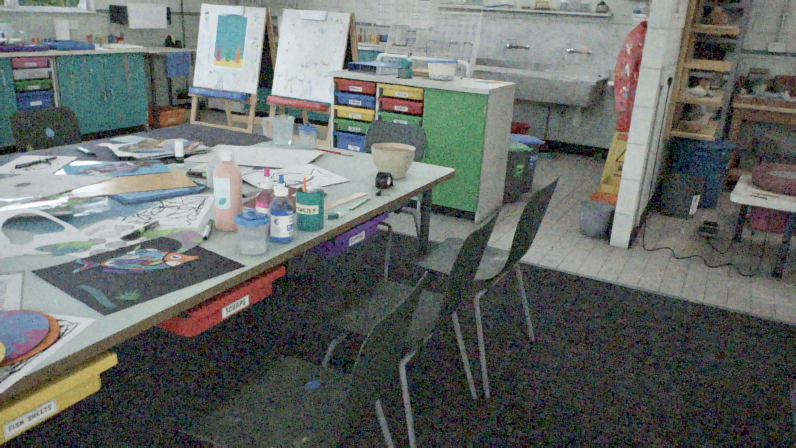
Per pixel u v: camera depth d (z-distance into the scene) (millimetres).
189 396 2045
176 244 1565
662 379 2300
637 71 3527
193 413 1963
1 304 1222
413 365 2297
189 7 6807
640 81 3331
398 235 3605
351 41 4546
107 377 2121
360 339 2456
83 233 1603
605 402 2141
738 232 3806
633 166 3461
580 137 5970
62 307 1227
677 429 2021
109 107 5517
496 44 6110
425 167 2482
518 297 2901
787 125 5162
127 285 1331
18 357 1048
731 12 5136
